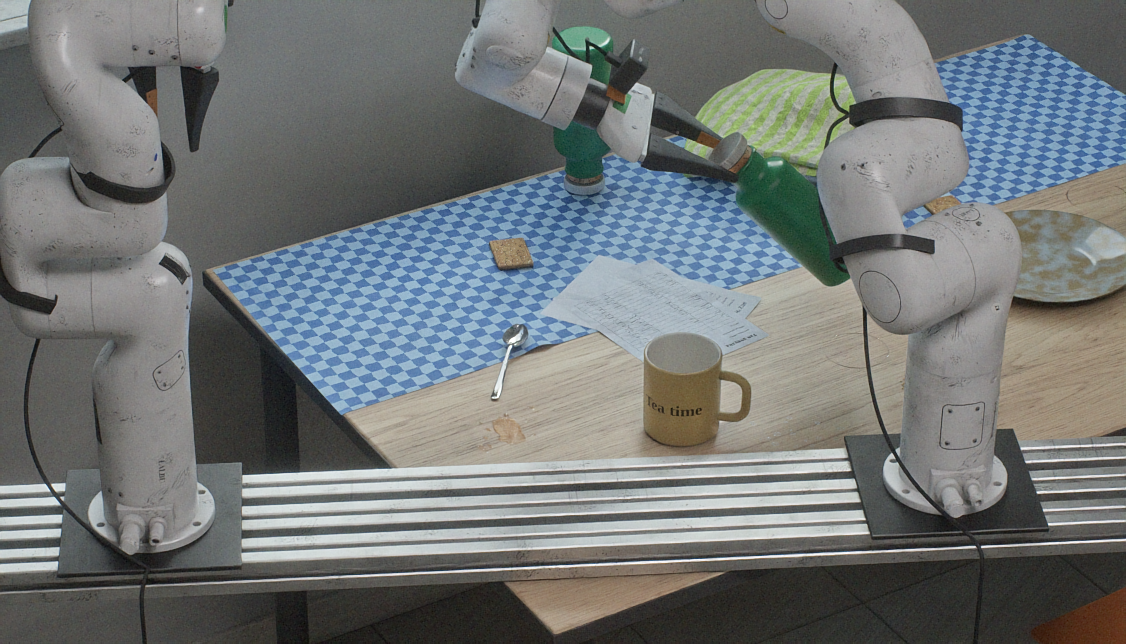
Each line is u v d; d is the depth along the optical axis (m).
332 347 3.500
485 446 3.336
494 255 3.657
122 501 3.084
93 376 3.038
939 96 3.025
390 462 3.312
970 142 3.909
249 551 3.115
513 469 3.229
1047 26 4.447
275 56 3.781
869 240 2.972
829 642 4.253
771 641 4.255
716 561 3.140
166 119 3.740
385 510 3.171
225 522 3.137
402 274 3.634
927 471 3.149
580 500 3.185
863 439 3.267
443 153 3.984
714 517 3.158
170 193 3.793
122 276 2.958
